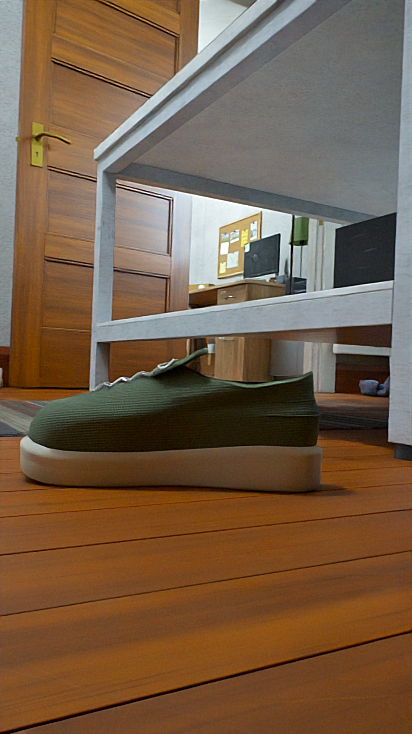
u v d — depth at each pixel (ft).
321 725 0.598
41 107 7.766
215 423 1.768
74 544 1.166
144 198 8.836
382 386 10.075
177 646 0.755
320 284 10.864
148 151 5.802
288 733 0.583
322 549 1.198
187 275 9.317
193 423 1.768
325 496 1.713
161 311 9.081
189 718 0.602
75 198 8.146
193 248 20.499
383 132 5.134
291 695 0.652
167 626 0.812
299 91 4.444
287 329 3.242
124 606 0.874
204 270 20.197
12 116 8.215
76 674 0.678
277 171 6.238
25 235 7.680
